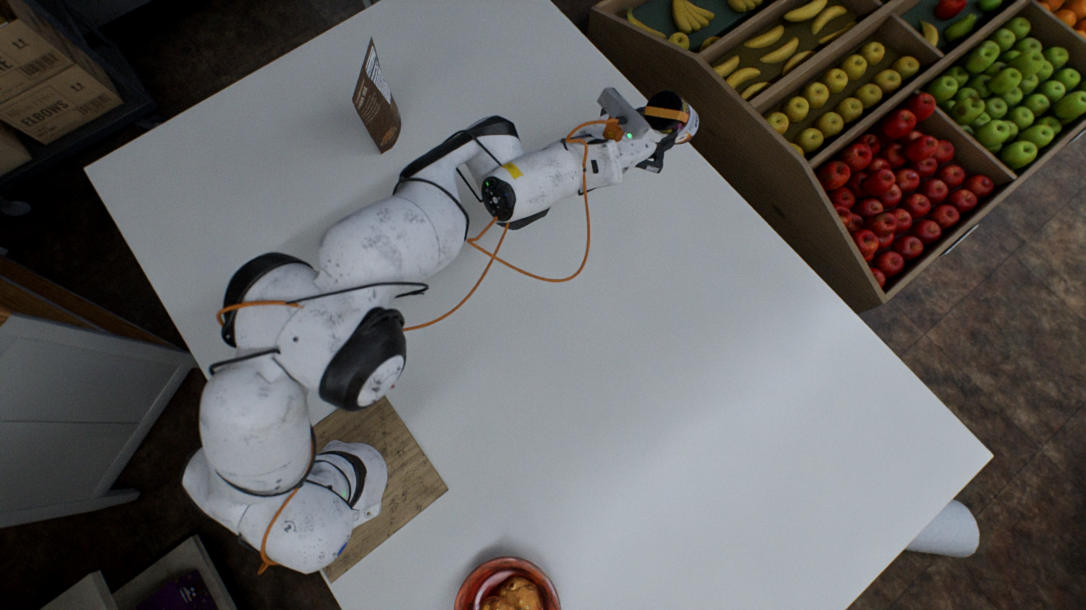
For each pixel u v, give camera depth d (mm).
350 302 507
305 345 484
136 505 1842
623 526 1001
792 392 1080
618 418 1061
